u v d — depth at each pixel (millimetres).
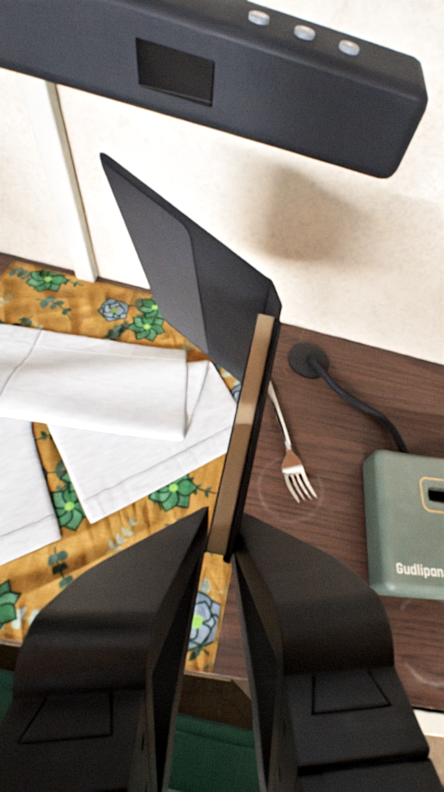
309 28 241
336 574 78
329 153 271
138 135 373
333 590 71
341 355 556
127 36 231
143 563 84
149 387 450
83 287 522
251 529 109
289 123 258
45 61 248
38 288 506
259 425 109
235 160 381
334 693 60
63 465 399
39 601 336
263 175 389
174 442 432
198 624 352
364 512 441
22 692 56
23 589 338
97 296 519
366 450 484
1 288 494
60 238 494
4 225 489
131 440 423
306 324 564
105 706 56
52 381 423
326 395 514
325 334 571
